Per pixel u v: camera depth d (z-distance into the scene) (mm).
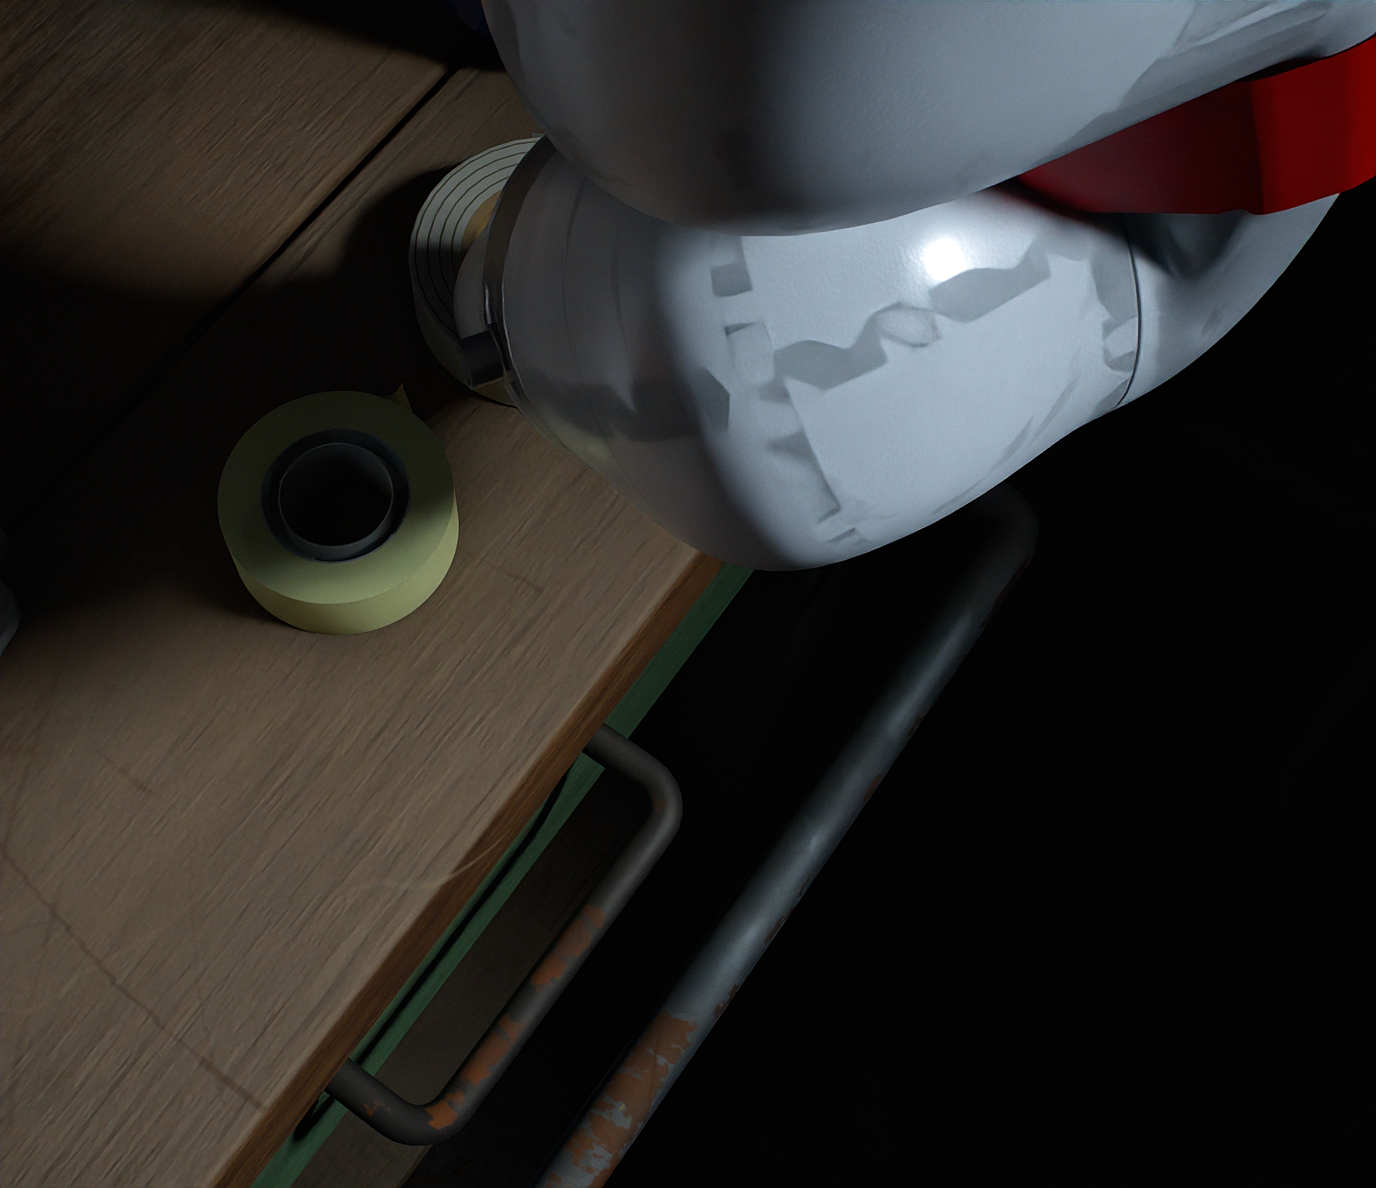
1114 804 1340
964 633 713
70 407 450
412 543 418
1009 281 260
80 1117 382
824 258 250
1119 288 271
